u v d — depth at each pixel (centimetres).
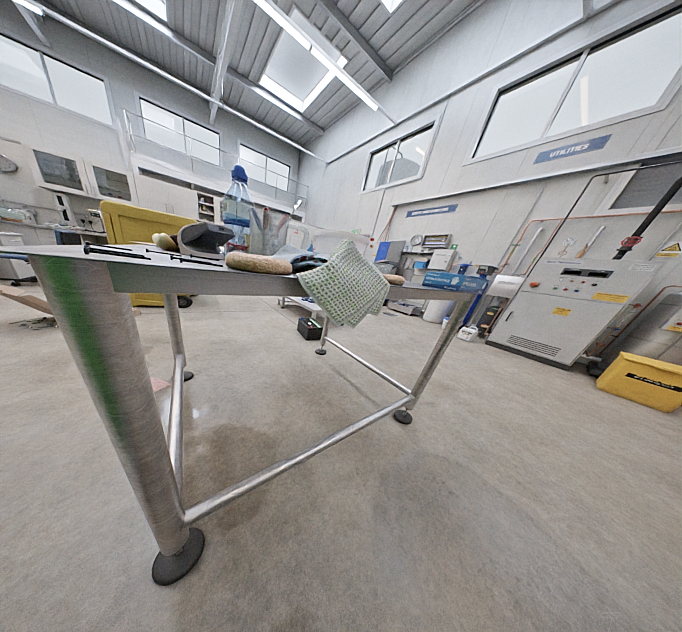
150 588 42.6
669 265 198.2
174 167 519.7
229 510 57.3
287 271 25.6
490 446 94.7
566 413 131.8
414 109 390.7
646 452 106.3
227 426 84.5
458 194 338.8
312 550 51.8
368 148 491.8
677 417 148.2
